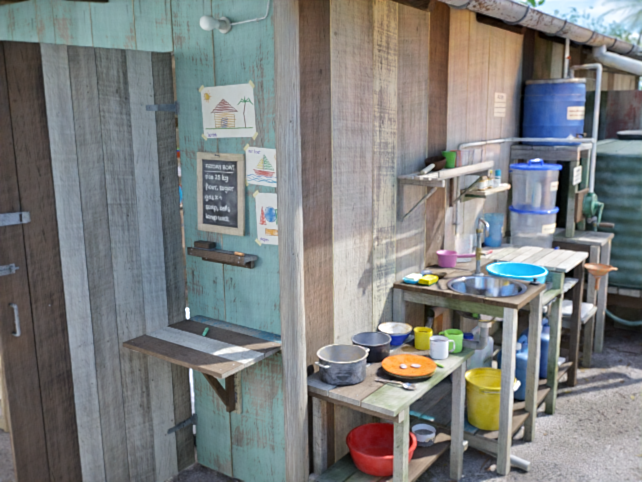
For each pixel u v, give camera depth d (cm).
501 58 432.2
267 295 282.1
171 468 318.4
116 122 271.0
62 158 252.6
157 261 297.1
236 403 302.7
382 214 325.2
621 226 468.4
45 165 247.1
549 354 376.5
